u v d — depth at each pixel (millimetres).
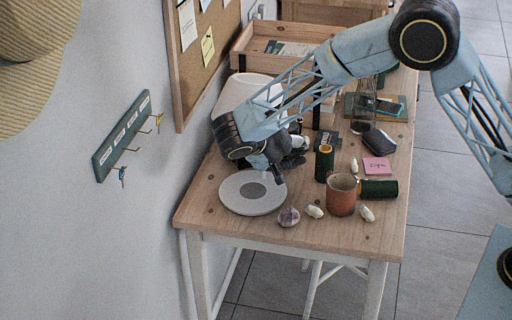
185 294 1905
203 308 1876
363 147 1884
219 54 1872
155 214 1558
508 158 1099
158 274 1638
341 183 1658
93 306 1265
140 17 1300
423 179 2927
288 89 1243
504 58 3925
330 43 1102
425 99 3514
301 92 1173
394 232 1582
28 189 970
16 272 963
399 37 1009
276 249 1656
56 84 1010
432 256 2519
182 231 1794
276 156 1395
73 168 1110
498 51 4006
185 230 1681
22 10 650
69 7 721
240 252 2553
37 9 665
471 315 1162
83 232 1181
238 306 2334
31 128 955
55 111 1020
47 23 685
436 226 2663
